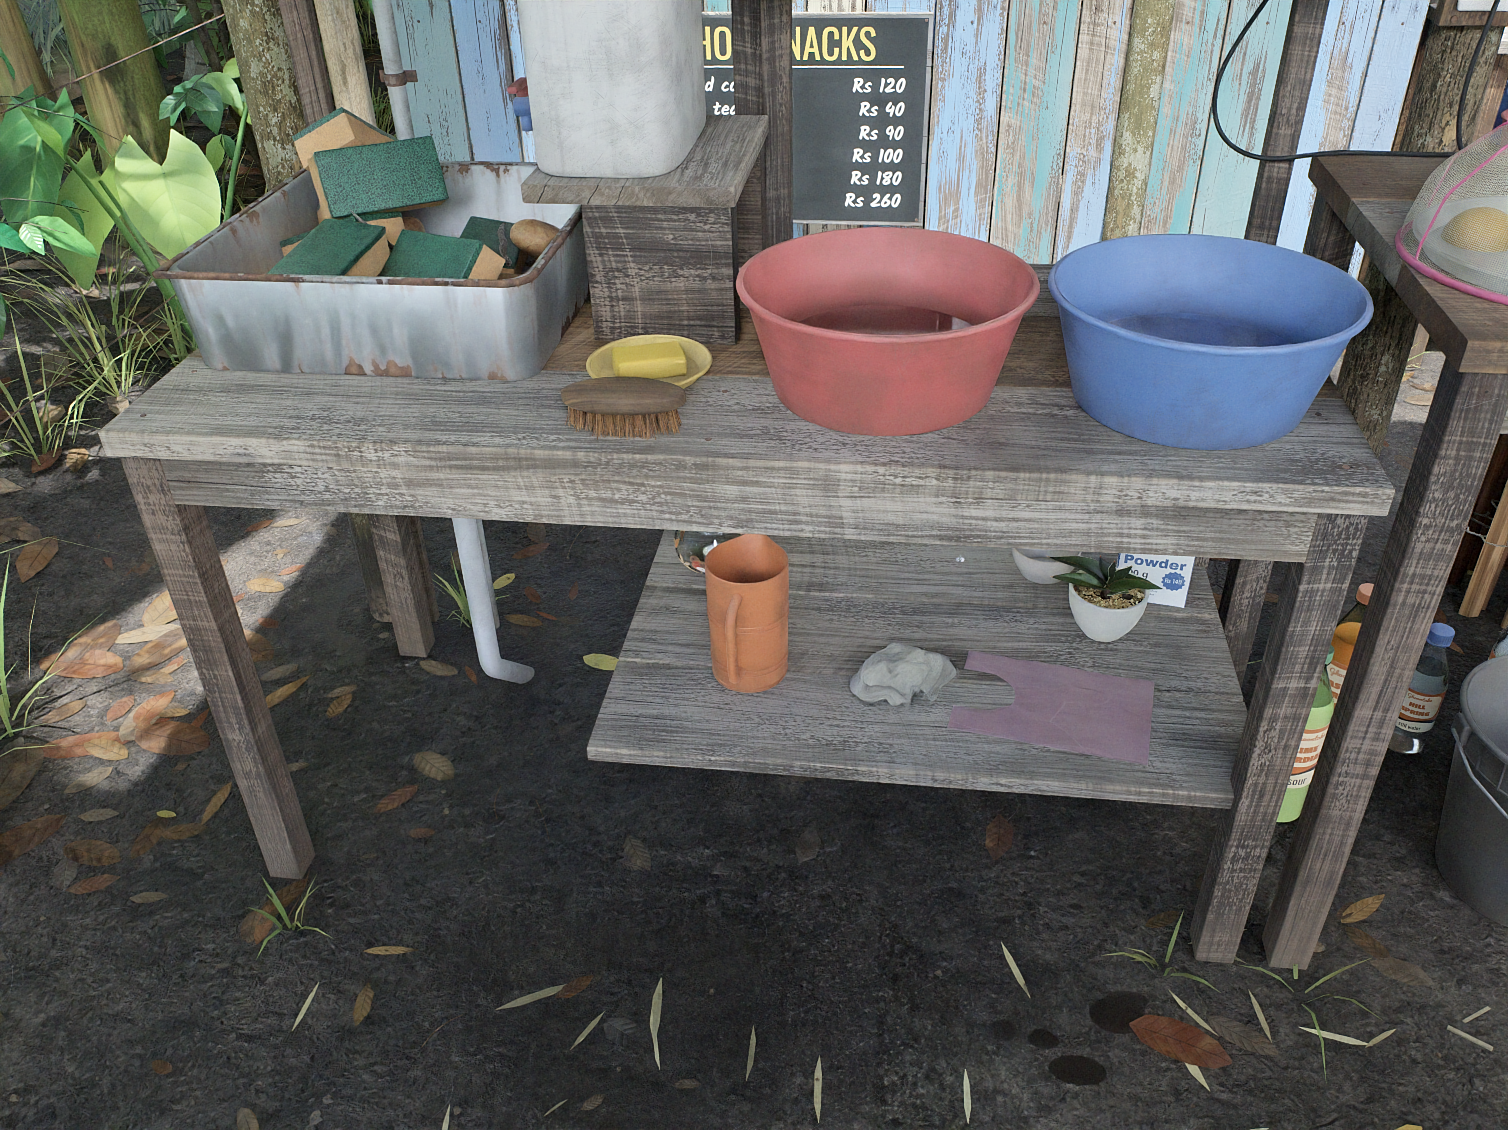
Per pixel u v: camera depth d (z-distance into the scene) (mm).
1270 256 1328
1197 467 1190
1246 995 1516
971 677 1609
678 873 1699
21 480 2525
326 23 2679
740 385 1360
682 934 1613
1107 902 1640
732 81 2737
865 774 1479
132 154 2668
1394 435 2667
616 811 1799
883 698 1560
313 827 1787
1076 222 2825
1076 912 1628
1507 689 1640
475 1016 1517
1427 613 1230
